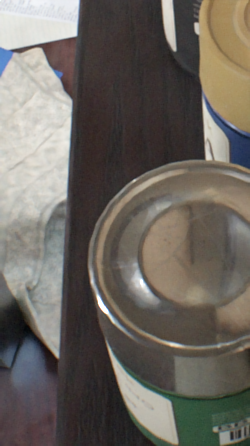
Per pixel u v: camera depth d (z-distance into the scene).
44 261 1.001
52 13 1.216
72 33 1.196
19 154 1.042
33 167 1.023
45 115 1.091
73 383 0.444
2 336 0.906
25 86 1.129
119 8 0.588
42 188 0.994
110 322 0.344
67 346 0.456
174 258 0.358
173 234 0.364
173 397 0.364
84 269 0.481
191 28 0.521
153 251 0.360
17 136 1.067
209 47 0.392
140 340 0.337
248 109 0.397
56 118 1.089
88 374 0.447
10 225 0.974
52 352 0.943
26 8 1.222
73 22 1.207
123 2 0.591
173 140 0.529
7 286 0.890
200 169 0.381
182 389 0.356
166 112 0.540
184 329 0.341
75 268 0.482
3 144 1.054
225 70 0.388
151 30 0.577
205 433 0.392
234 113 0.405
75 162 0.520
